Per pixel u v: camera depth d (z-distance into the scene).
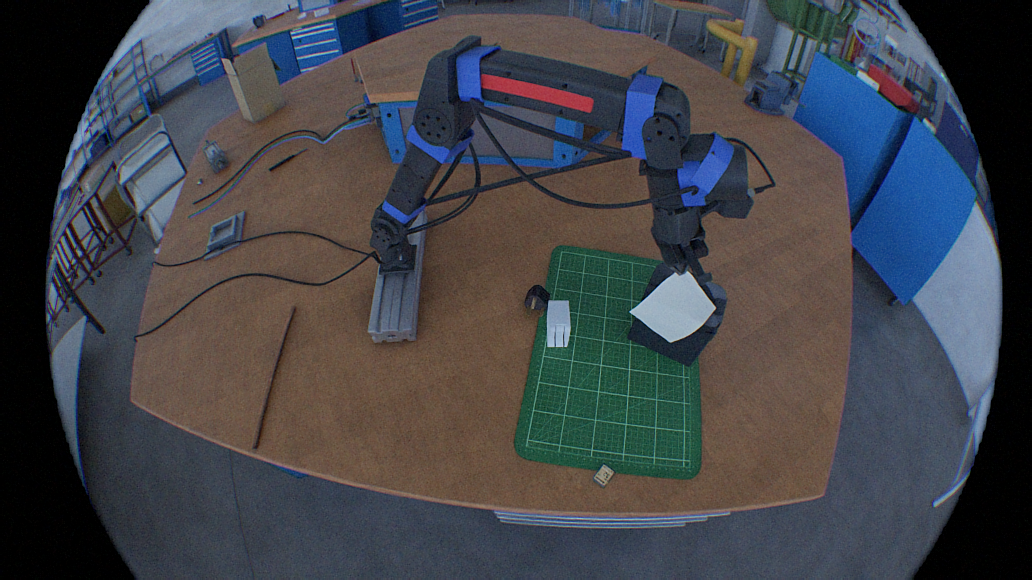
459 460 0.547
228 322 0.684
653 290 0.585
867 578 0.884
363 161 1.026
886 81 1.310
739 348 0.665
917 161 1.286
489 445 0.563
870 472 1.221
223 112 3.586
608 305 0.721
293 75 3.536
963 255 1.288
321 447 0.546
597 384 0.624
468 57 0.350
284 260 0.791
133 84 3.627
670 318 0.571
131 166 1.560
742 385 0.619
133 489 1.059
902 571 0.787
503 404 0.604
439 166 0.518
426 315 0.706
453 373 0.636
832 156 1.190
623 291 0.741
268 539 1.106
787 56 3.719
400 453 0.550
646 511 0.498
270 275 0.756
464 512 1.251
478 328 0.690
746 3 3.530
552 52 1.001
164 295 0.726
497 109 0.874
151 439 1.258
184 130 3.469
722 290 0.587
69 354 1.201
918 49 3.910
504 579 1.106
